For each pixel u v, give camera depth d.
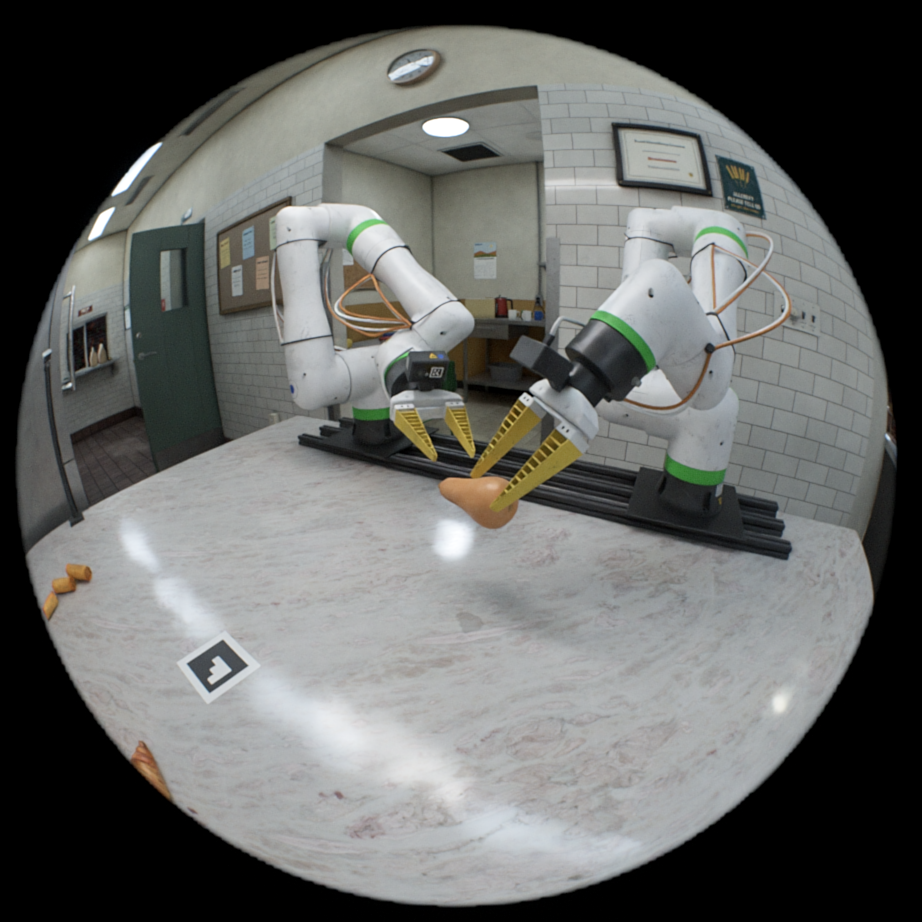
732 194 0.869
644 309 0.423
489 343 4.532
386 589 0.605
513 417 0.563
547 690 0.425
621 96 0.877
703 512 0.691
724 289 0.520
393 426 1.091
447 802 0.294
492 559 0.673
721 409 0.621
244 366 2.562
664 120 0.852
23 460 0.547
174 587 0.567
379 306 3.912
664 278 0.416
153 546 0.671
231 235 2.178
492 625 0.532
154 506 0.826
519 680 0.442
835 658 0.322
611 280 1.249
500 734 0.372
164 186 2.608
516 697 0.418
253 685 0.414
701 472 0.673
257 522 0.779
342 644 0.496
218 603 0.547
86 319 3.455
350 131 1.486
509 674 0.452
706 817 0.197
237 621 0.517
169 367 2.502
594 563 0.650
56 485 0.719
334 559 0.673
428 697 0.422
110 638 0.419
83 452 3.358
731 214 0.912
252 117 1.723
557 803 0.283
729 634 0.459
